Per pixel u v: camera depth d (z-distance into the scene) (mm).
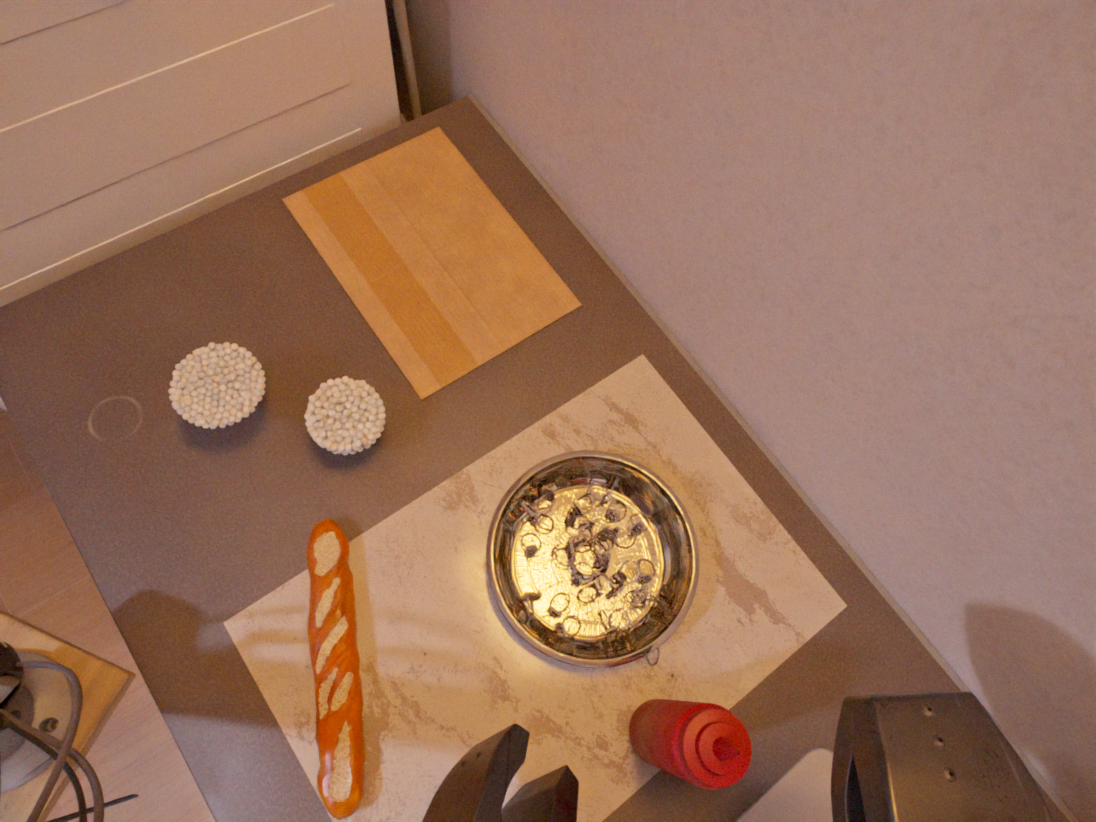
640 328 785
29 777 549
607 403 745
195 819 1328
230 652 620
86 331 716
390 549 666
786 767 632
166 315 732
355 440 640
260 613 633
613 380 756
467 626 647
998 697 641
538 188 842
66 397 689
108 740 1361
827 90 450
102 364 705
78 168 676
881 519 645
